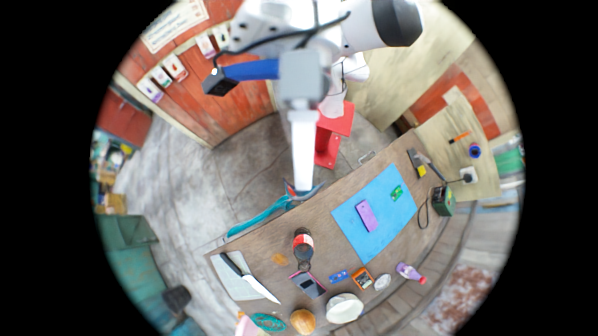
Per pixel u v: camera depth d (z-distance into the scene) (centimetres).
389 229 38.7
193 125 78.4
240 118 113.7
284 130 133.8
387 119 117.4
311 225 38.6
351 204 40.6
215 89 10.6
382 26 5.6
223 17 21.3
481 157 17.9
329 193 41.5
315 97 7.9
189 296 65.6
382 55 63.4
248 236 36.3
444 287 40.6
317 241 37.4
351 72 39.0
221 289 83.0
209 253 32.8
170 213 99.0
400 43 6.8
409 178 44.7
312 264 35.2
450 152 34.7
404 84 70.8
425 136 46.3
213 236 100.5
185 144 124.2
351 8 5.3
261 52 8.5
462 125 23.2
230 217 107.7
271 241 36.5
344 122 72.0
